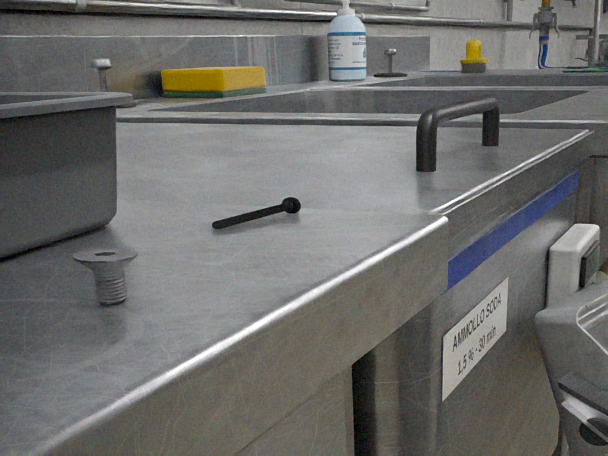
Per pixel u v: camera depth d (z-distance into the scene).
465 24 2.556
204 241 0.320
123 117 0.949
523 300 0.613
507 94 1.317
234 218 0.346
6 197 0.288
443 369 0.456
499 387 0.583
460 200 0.437
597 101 1.002
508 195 0.506
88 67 1.125
